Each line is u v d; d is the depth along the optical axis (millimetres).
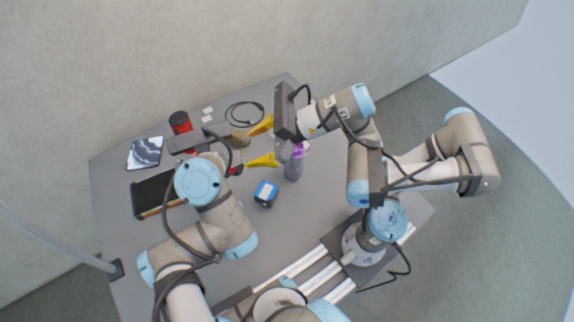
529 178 1805
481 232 1469
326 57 1417
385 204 486
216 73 1024
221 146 868
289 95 424
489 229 1481
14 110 470
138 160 796
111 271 525
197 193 287
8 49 349
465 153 341
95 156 800
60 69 548
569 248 1255
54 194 781
